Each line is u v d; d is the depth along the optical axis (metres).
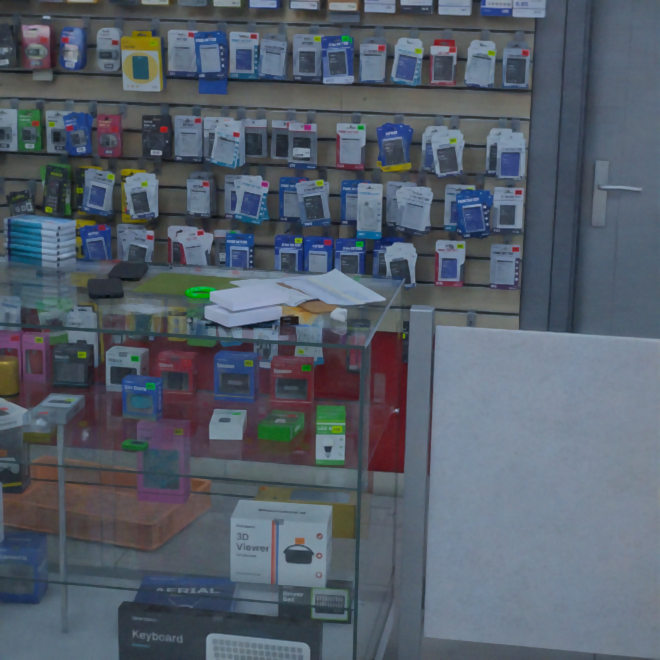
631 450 3.411
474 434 3.463
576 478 3.448
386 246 4.738
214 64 4.639
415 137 4.740
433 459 3.494
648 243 4.819
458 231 4.602
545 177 4.716
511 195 4.636
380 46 4.569
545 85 4.649
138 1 4.710
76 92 4.887
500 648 4.004
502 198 4.640
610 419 3.402
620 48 4.690
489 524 3.509
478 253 4.795
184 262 4.809
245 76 4.684
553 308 4.806
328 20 4.698
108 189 4.792
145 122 4.771
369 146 4.771
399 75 4.552
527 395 3.421
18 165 4.978
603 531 3.468
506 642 3.573
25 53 4.782
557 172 4.703
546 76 4.642
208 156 4.767
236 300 3.283
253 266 4.784
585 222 4.836
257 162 4.842
